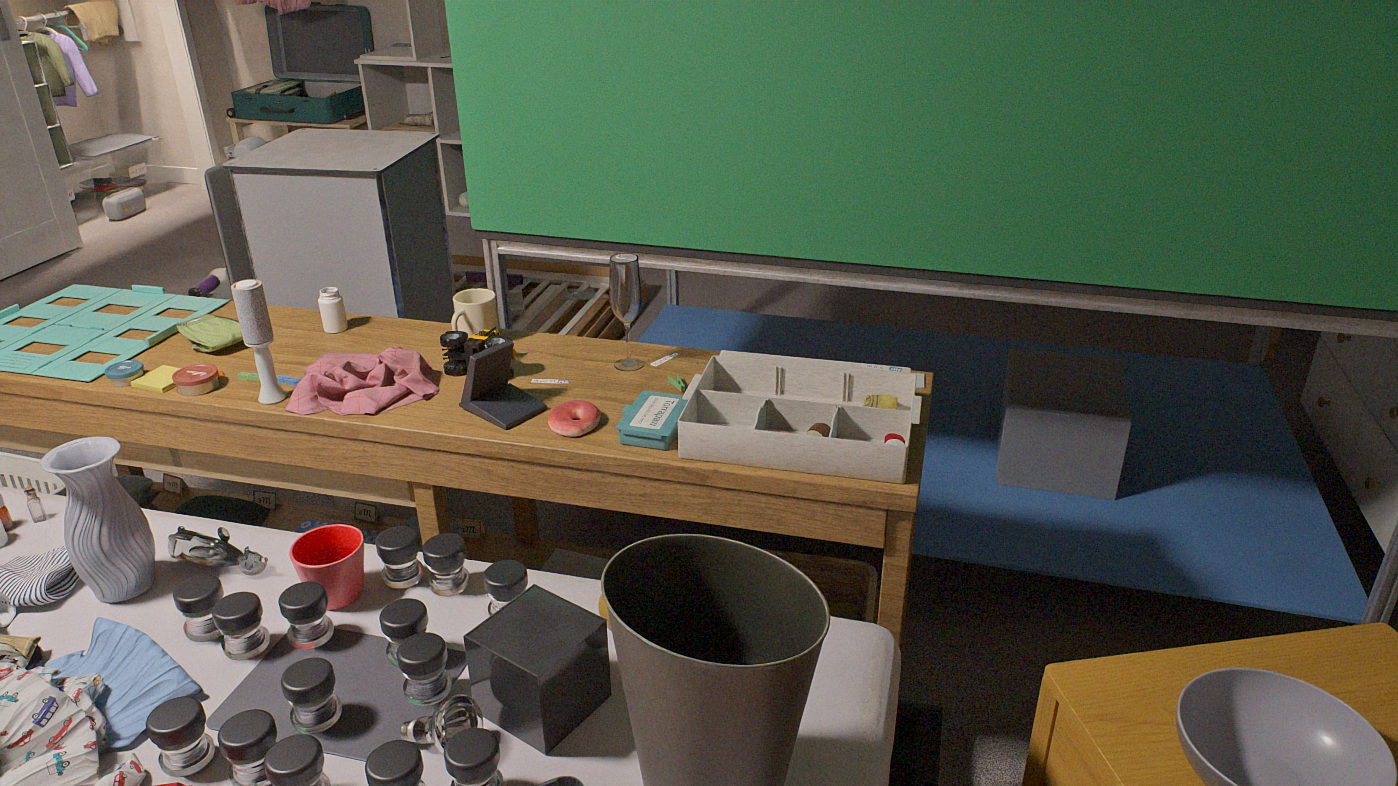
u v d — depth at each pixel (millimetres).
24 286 4352
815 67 1809
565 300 4092
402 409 1793
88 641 1500
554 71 1944
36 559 1652
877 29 1752
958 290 1941
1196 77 1652
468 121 2041
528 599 1371
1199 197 1732
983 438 2701
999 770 2008
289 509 2410
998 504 2425
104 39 5266
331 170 2687
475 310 1975
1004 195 1819
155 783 1268
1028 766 1689
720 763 1103
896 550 1609
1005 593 2490
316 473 1869
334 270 2847
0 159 4336
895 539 1600
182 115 5551
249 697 1394
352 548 1596
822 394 1804
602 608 1476
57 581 1599
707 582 1238
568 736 1329
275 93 5047
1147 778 1401
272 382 1808
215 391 1859
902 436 1666
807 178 1903
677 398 1750
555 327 3891
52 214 4613
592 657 1329
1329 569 2196
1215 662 1601
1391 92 1588
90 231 4997
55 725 1258
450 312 3243
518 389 1814
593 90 1940
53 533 1743
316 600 1449
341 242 2803
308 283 2879
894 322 3947
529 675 1248
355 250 2808
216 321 2054
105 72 5548
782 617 1197
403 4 5164
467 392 1763
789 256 1983
